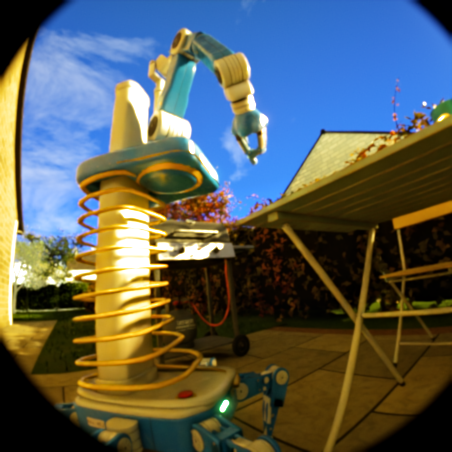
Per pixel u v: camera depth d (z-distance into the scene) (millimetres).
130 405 449
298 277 2932
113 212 654
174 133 754
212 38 649
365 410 739
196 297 5253
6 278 4606
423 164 474
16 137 4398
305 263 3062
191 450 391
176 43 749
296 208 668
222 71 536
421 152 418
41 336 3223
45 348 2324
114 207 604
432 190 671
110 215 653
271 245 3601
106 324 564
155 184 721
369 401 796
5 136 3720
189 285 5463
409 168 486
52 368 1564
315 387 1020
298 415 803
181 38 728
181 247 1675
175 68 748
